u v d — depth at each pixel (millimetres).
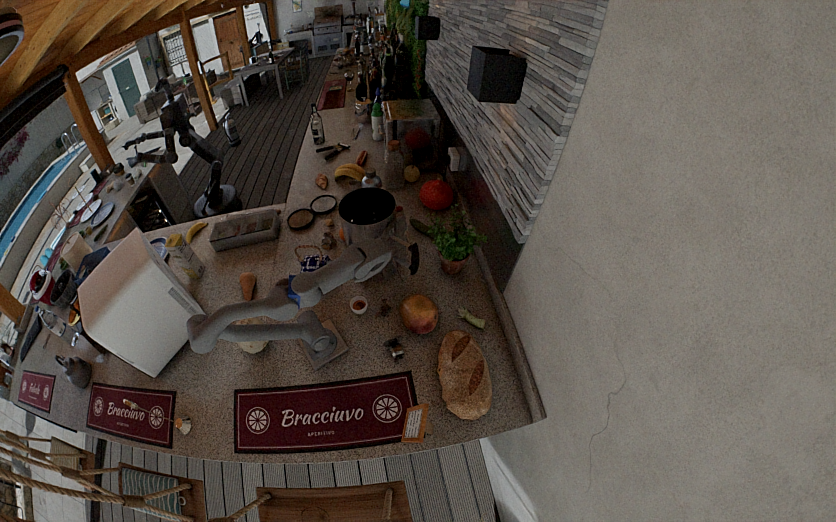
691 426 287
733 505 166
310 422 759
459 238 1028
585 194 525
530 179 683
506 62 561
